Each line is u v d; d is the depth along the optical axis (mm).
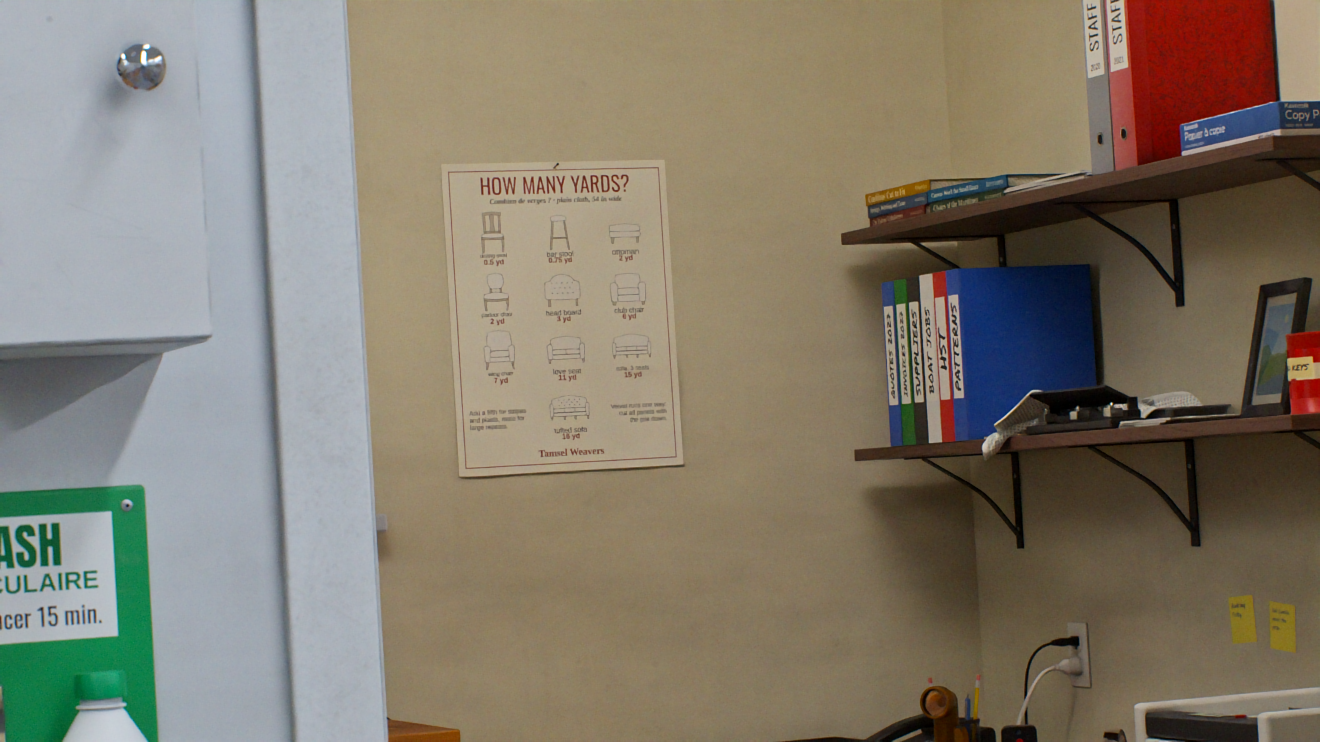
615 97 6100
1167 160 5053
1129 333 5733
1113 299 5780
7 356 2237
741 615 6134
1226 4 5222
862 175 6271
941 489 6295
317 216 2348
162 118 2172
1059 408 5552
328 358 2345
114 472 2299
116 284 2155
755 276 6181
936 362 5814
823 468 6210
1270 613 5345
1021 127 6069
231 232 2338
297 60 2349
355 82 5923
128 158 2162
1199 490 5537
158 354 2315
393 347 5921
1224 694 5490
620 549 6055
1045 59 5973
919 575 6269
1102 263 5810
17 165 2136
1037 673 6102
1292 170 4922
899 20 6317
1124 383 5756
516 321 6003
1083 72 5845
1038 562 6080
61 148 2147
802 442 6197
